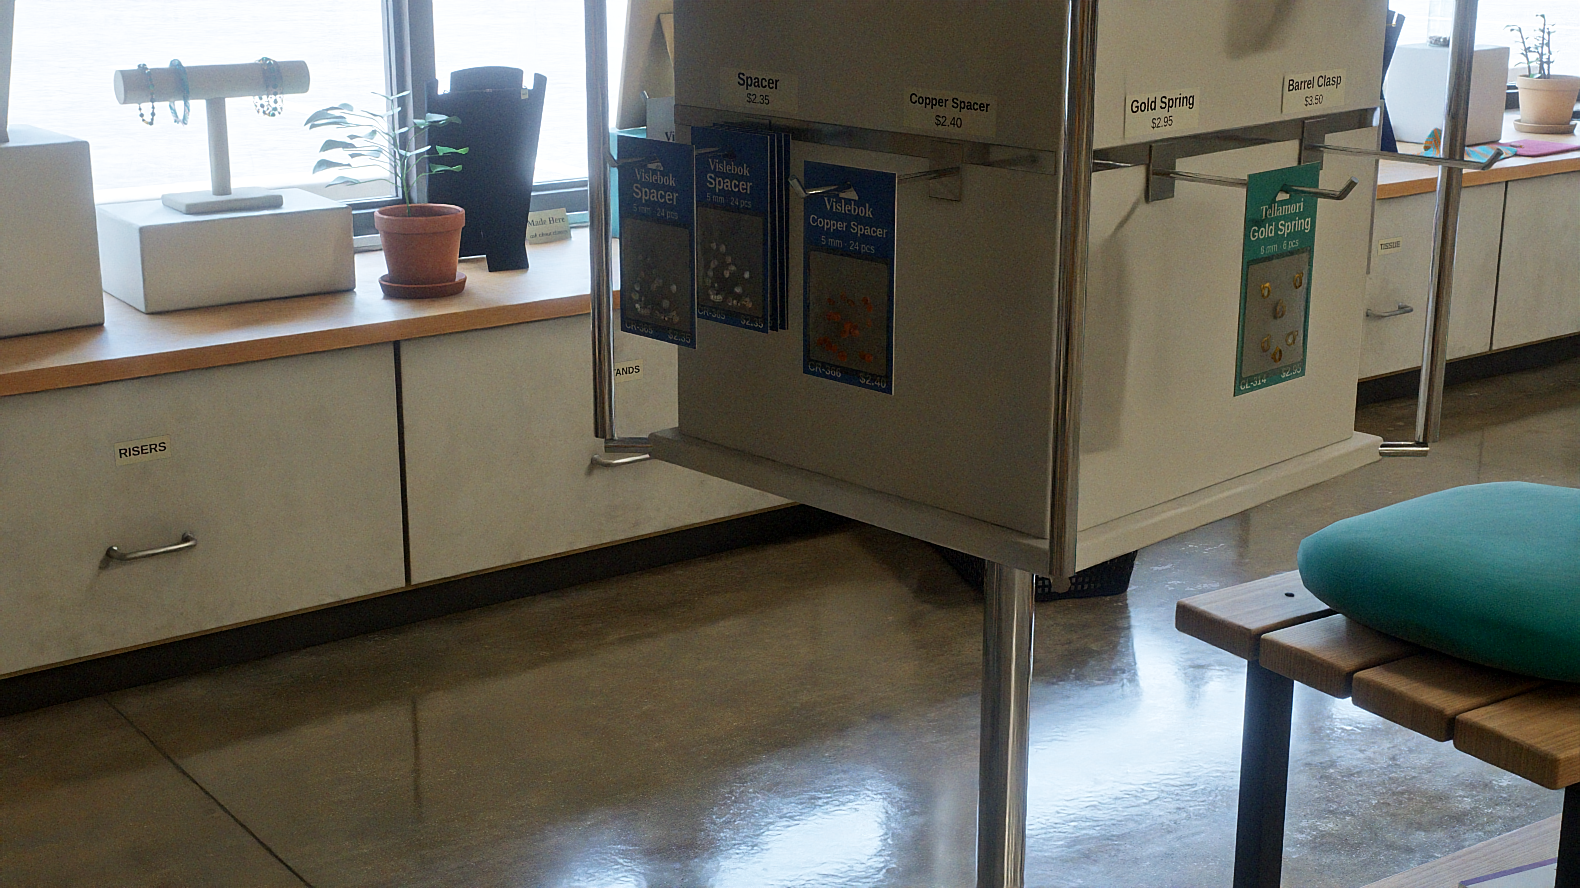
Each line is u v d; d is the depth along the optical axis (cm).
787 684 276.3
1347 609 167.3
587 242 332.3
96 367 254.5
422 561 288.9
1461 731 152.8
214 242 282.2
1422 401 129.1
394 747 256.7
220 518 269.8
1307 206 106.8
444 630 295.3
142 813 239.2
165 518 265.4
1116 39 105.5
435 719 265.0
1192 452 117.6
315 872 225.3
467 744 257.6
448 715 266.2
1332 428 127.8
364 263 314.9
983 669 134.1
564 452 298.8
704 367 127.3
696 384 128.1
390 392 280.3
